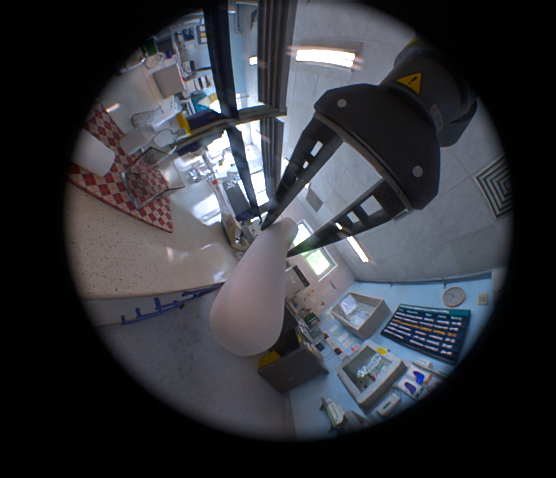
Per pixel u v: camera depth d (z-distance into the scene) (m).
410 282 1.250
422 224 0.992
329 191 2.464
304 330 1.508
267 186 1.536
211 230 0.569
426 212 0.901
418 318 0.645
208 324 0.851
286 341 1.500
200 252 0.344
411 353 0.377
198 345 0.532
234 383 0.419
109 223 0.061
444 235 0.723
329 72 0.914
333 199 2.477
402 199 0.054
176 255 0.213
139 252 0.108
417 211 1.014
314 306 2.584
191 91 1.616
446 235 0.699
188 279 0.211
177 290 0.158
